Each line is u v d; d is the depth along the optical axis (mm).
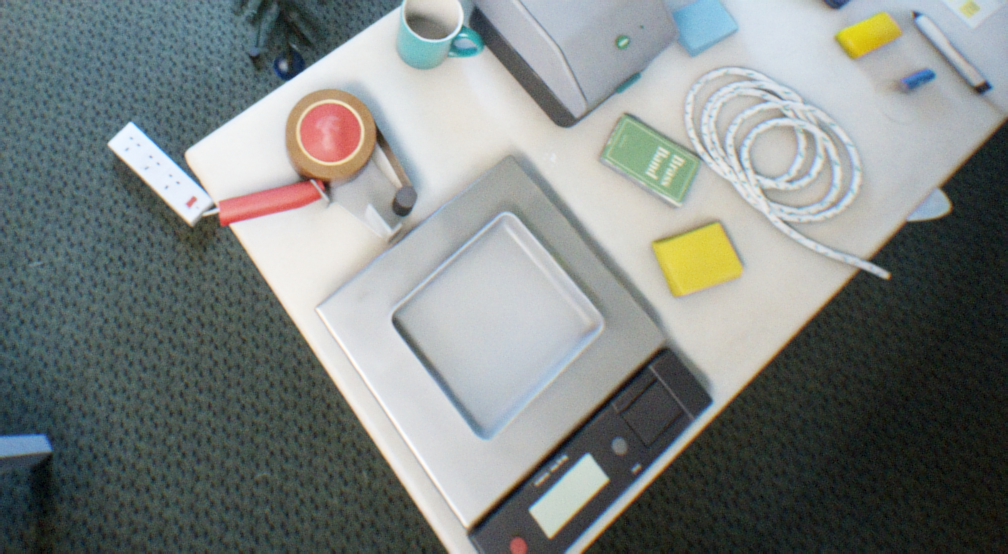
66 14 1931
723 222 1032
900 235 1782
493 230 962
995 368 1669
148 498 1506
